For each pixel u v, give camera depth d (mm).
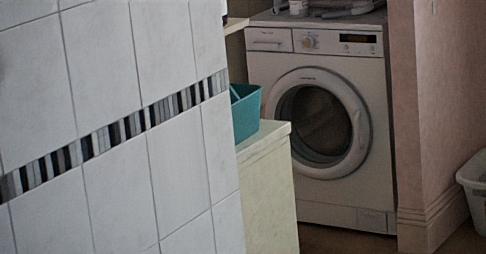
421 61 3830
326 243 4199
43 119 1989
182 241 2404
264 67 4234
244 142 2775
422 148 3905
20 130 1941
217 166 2498
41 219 2008
